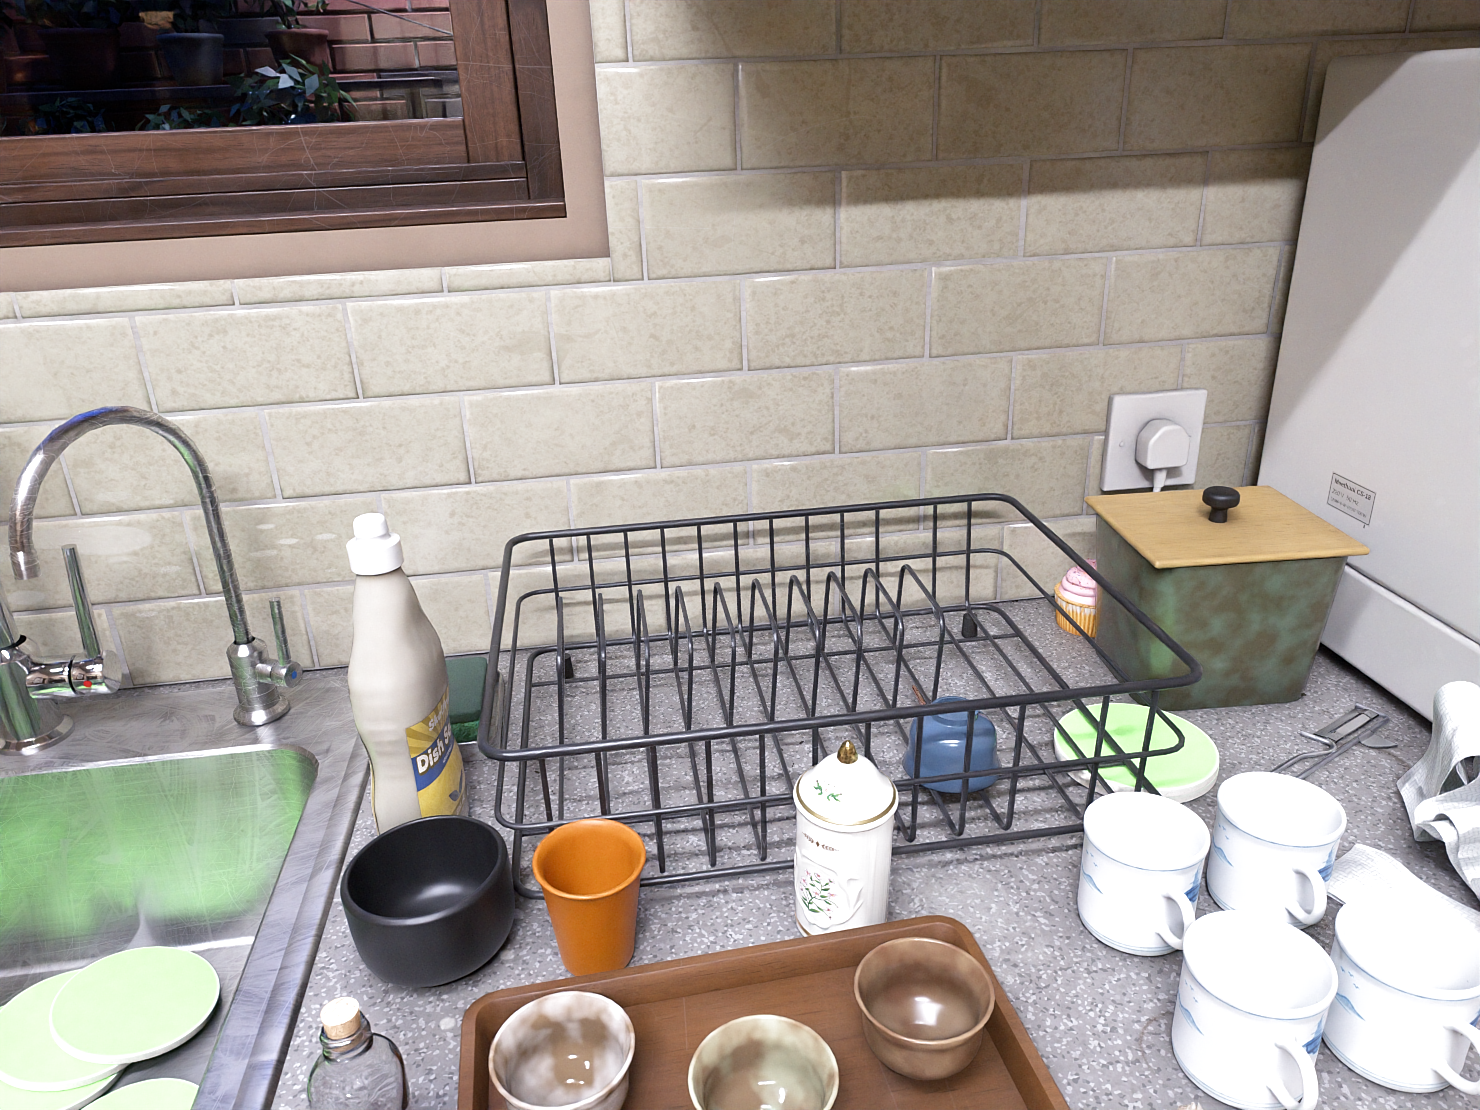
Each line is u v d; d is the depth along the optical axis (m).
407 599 0.630
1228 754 0.752
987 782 0.687
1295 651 0.788
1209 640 0.778
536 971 0.589
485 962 0.581
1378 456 0.779
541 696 0.861
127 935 0.842
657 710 0.835
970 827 0.689
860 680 0.865
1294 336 0.860
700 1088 0.466
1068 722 0.768
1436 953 0.521
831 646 0.920
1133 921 0.572
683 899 0.637
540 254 0.817
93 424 0.676
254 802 0.820
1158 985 0.563
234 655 0.813
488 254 0.811
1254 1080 0.482
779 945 0.570
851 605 0.770
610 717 0.828
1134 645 0.805
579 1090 0.503
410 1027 0.557
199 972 0.808
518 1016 0.499
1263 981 0.527
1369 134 0.759
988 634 0.880
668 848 0.681
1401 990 0.477
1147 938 0.573
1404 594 0.767
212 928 0.850
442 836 0.627
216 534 0.782
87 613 0.793
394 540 0.620
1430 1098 0.496
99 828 0.809
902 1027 0.529
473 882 0.633
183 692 0.882
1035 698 0.598
